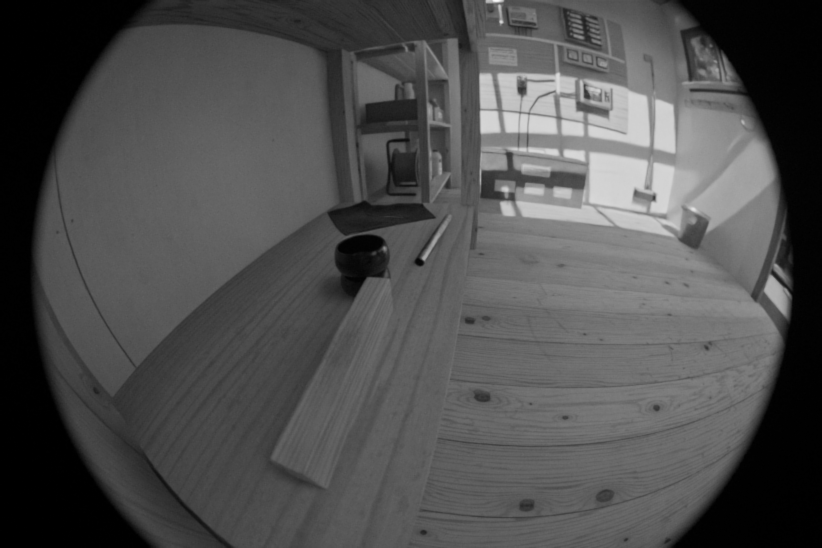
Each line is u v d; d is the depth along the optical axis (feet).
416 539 0.753
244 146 1.704
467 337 2.019
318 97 2.512
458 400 1.520
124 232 0.814
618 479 0.777
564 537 0.597
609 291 2.367
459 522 0.825
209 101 1.201
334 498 0.566
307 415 0.655
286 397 0.914
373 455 0.719
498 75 4.703
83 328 0.491
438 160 5.635
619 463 0.867
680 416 0.912
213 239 1.582
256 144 1.832
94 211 0.558
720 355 1.125
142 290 0.982
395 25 1.780
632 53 3.004
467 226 2.440
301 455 0.537
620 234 3.790
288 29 1.431
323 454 0.602
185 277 1.346
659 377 1.289
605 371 1.511
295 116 2.232
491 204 5.171
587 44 3.375
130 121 0.632
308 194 2.752
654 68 2.912
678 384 1.149
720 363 1.054
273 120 1.947
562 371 1.604
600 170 5.186
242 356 1.094
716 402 0.781
